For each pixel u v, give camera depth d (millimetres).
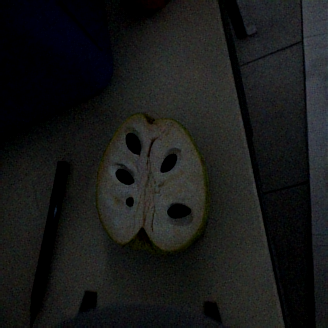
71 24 284
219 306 288
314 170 347
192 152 264
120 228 281
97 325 80
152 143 282
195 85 324
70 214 361
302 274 1080
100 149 357
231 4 1075
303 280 1077
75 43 290
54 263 361
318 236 338
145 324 79
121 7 371
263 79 1213
